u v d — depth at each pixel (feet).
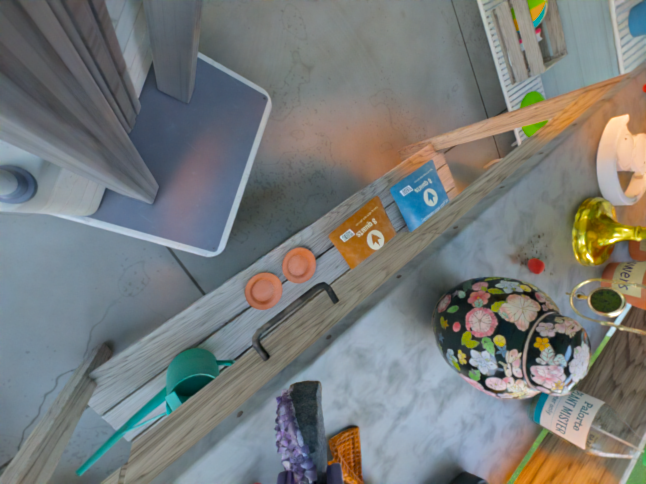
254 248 3.860
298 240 3.363
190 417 1.161
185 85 2.382
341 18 4.163
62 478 3.127
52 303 2.977
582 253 1.782
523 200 1.544
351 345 1.121
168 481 0.888
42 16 0.425
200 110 2.799
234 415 1.002
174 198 2.758
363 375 1.158
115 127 0.914
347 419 1.139
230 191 2.979
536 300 1.006
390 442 1.251
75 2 0.491
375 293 1.237
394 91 4.672
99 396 2.620
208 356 2.871
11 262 2.817
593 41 4.621
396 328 1.216
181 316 2.872
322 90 4.118
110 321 3.210
